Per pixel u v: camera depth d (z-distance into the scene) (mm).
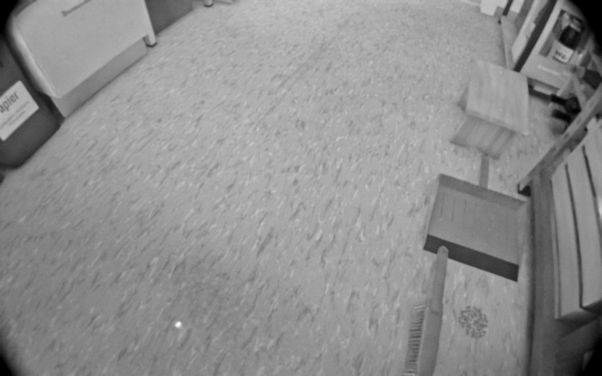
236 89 1041
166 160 847
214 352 563
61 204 755
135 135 906
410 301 625
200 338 577
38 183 795
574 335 431
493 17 1488
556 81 1011
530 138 926
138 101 1004
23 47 717
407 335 584
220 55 1172
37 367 519
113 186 791
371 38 1268
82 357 542
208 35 1272
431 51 1222
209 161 846
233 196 777
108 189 785
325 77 1088
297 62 1144
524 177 780
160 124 935
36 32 706
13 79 722
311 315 608
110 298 616
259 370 546
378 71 1117
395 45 1239
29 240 689
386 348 570
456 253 685
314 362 556
